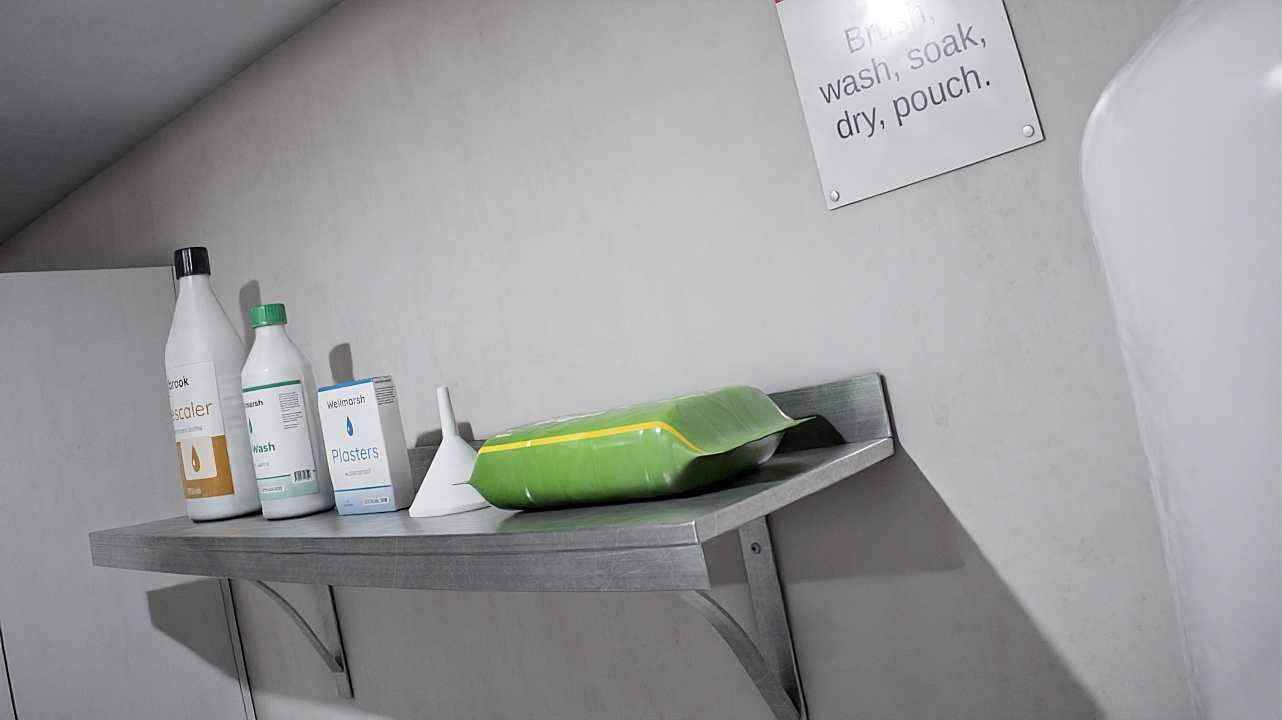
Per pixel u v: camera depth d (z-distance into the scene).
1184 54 0.265
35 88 1.096
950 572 0.596
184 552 0.836
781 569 0.677
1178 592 0.297
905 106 0.639
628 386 0.778
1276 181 0.229
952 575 0.595
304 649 1.066
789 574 0.673
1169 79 0.268
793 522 0.674
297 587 1.076
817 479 0.560
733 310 0.719
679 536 0.488
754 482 0.569
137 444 1.158
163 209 1.318
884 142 0.647
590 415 0.636
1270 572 0.235
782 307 0.692
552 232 0.839
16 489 1.039
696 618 0.722
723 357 0.722
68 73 1.077
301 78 1.101
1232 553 0.251
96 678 1.024
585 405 0.806
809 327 0.678
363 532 0.682
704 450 0.557
